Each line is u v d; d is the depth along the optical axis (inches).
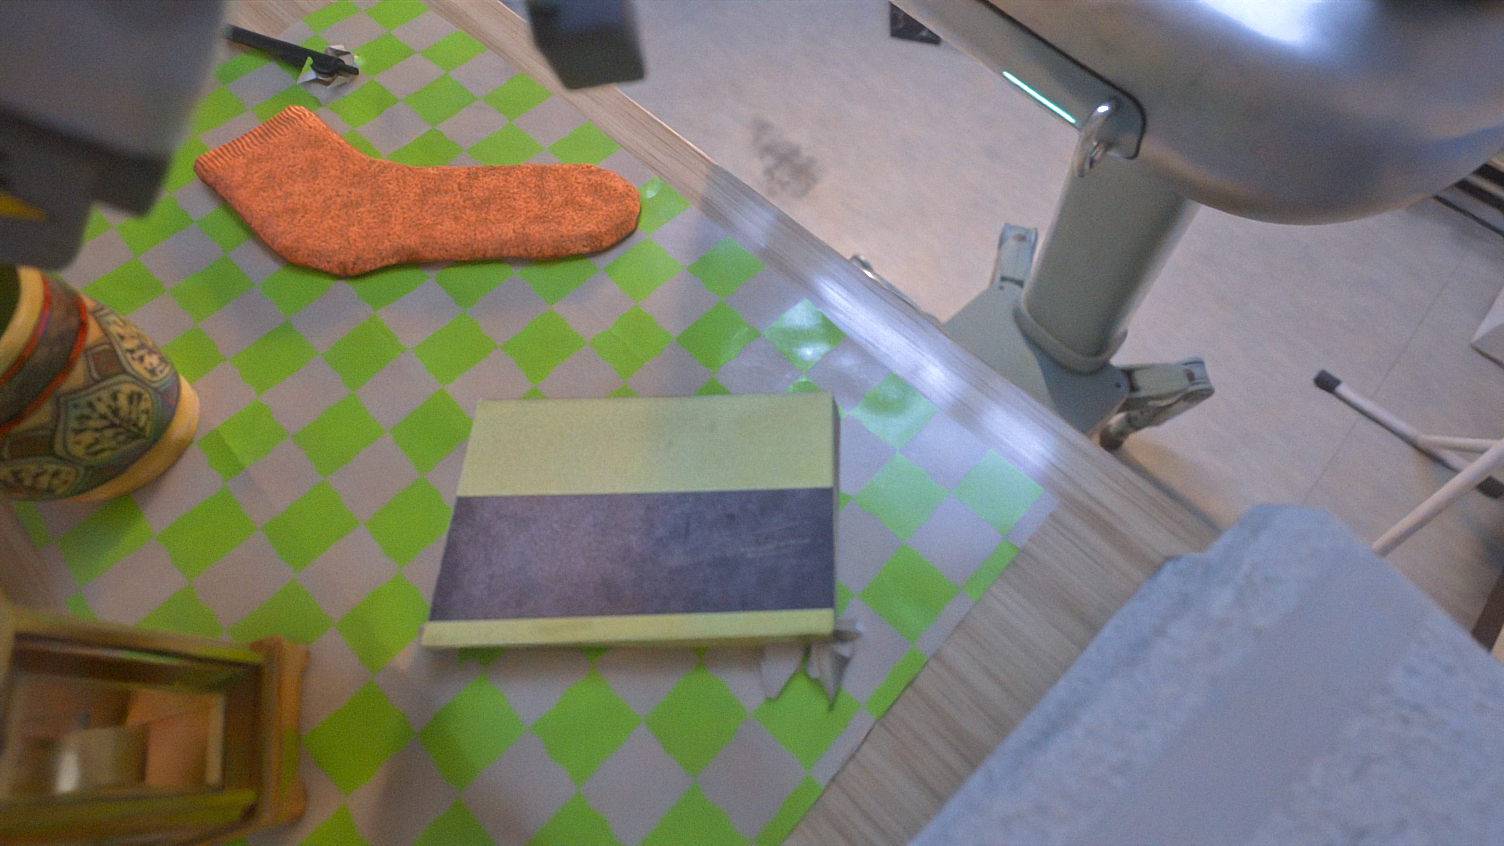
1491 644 43.18
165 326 13.87
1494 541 48.45
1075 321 38.62
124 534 12.08
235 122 16.29
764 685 10.99
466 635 10.75
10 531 12.13
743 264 14.69
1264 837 6.81
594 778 10.58
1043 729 8.03
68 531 12.10
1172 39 11.79
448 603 10.95
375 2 18.18
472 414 13.12
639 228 15.10
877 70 67.97
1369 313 56.49
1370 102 11.00
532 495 11.75
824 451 12.13
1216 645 7.69
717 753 10.72
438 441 12.90
